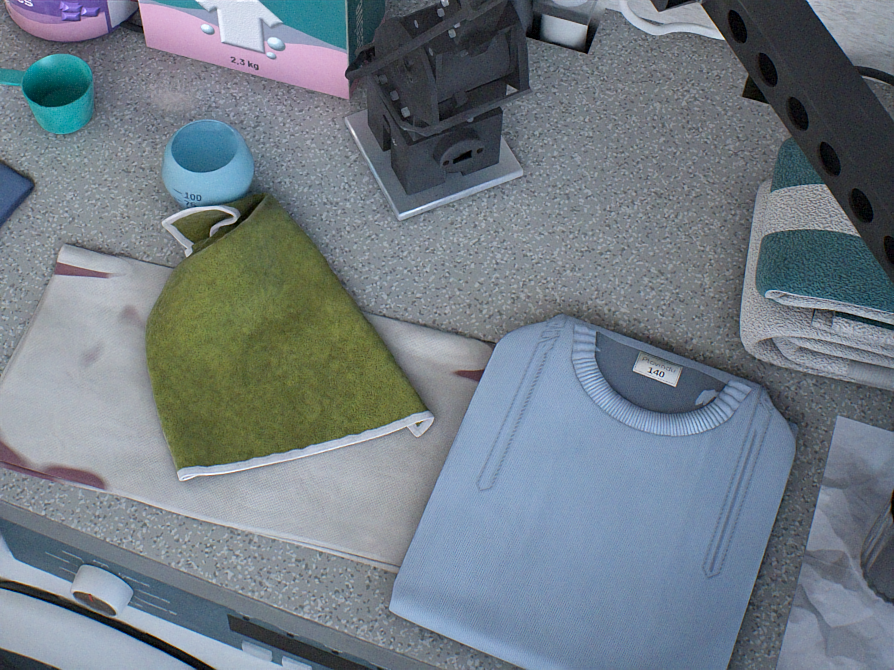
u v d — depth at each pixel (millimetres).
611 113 1343
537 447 1119
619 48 1391
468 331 1206
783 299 1138
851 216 724
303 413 1159
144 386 1180
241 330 1198
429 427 1151
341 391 1170
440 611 1039
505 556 1066
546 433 1126
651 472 1103
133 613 1263
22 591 1363
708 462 1107
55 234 1276
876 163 707
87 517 1113
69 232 1277
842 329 1121
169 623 1246
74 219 1285
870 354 1144
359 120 1334
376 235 1267
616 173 1301
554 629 1031
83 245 1268
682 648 1018
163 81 1380
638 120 1337
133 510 1116
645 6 1402
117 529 1106
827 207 1159
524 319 1212
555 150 1318
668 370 1157
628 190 1289
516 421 1132
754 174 1296
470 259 1249
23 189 1296
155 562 1090
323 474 1129
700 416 1129
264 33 1333
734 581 1050
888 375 1147
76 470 1134
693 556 1061
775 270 1135
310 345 1195
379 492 1118
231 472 1132
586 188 1292
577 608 1040
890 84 1277
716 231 1260
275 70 1365
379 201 1289
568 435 1124
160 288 1237
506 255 1251
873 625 1040
